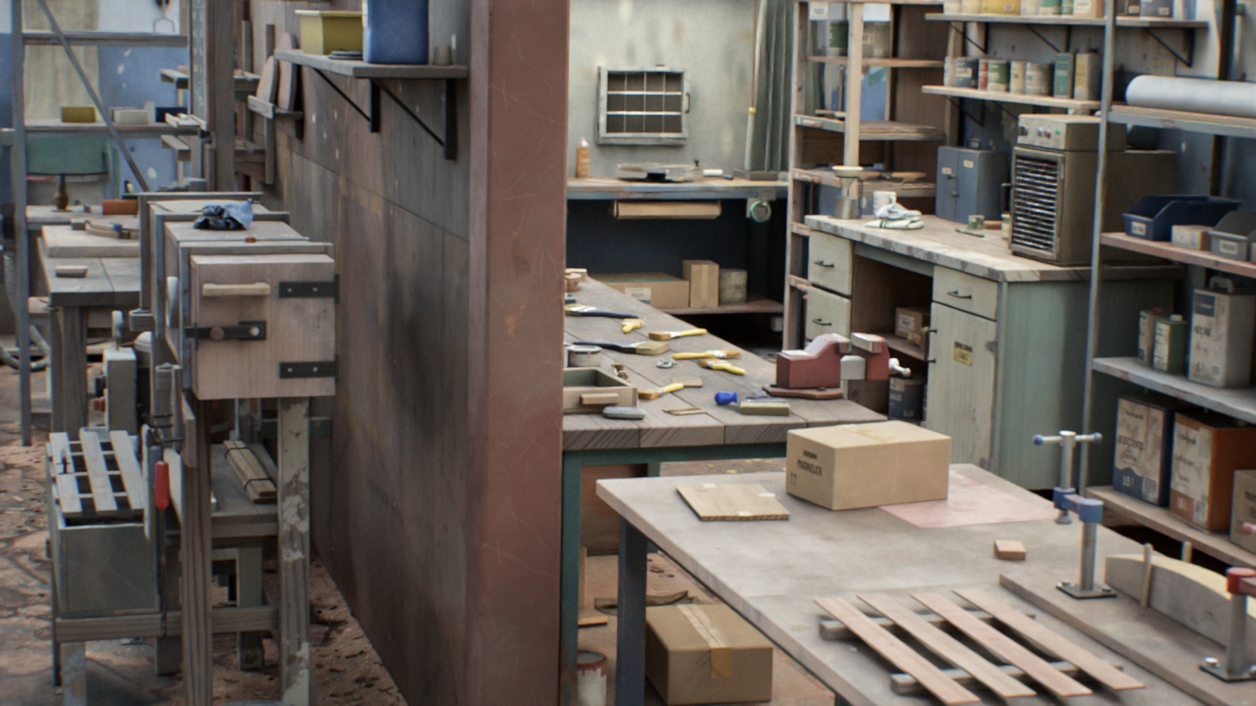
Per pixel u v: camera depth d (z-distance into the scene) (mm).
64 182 8171
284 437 4608
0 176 10226
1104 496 7079
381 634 5525
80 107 8125
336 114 6011
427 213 4819
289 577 4661
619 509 4008
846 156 8982
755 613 3307
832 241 8629
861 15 8882
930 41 9287
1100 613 3245
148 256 5310
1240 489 6445
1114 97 7891
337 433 6145
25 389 8046
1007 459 7336
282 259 4231
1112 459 7455
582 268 11136
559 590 4288
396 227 5185
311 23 5063
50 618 5917
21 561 6500
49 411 8104
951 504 4017
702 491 4032
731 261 11367
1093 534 3333
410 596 5132
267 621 4725
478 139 4168
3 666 5488
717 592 3478
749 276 11372
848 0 8868
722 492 4027
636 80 10867
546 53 4095
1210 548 6456
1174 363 6838
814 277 8828
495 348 4161
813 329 8853
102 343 10097
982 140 8941
